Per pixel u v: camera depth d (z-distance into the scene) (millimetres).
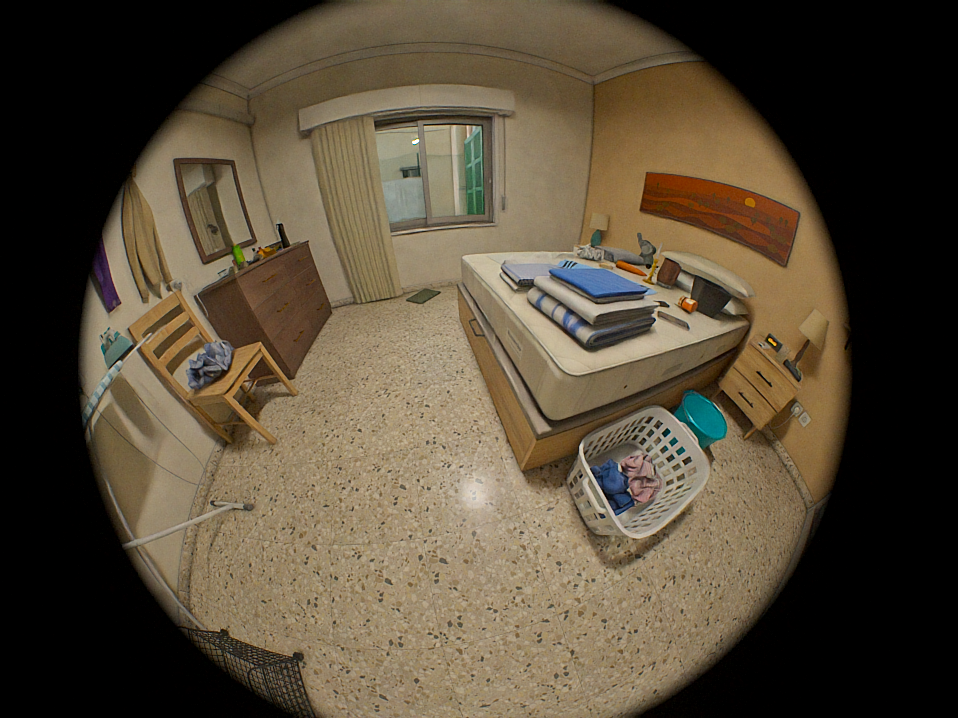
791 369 379
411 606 456
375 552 592
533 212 2082
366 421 1056
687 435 588
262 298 1021
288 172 1217
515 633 378
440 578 535
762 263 536
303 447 920
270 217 1423
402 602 464
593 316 474
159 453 383
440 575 543
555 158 1669
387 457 901
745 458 601
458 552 605
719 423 609
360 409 1118
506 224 2135
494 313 923
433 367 1365
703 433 573
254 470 783
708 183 679
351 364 1430
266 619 287
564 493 738
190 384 544
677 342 557
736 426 767
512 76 1009
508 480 806
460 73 962
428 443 956
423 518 701
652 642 216
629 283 560
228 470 749
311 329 1647
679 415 718
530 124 1396
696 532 467
